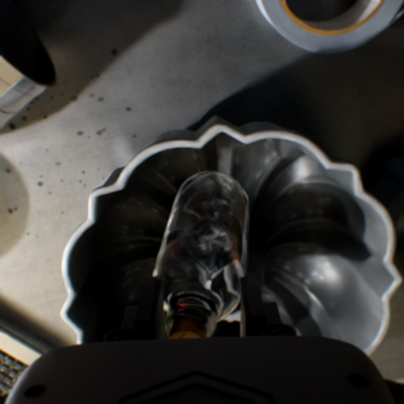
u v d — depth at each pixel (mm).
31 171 510
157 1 459
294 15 468
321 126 506
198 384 149
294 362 157
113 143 503
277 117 501
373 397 144
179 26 467
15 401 148
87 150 505
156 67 479
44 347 572
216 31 470
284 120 502
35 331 576
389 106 502
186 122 499
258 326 208
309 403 141
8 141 498
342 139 511
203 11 464
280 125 504
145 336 209
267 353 161
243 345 166
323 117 503
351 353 162
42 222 530
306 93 494
